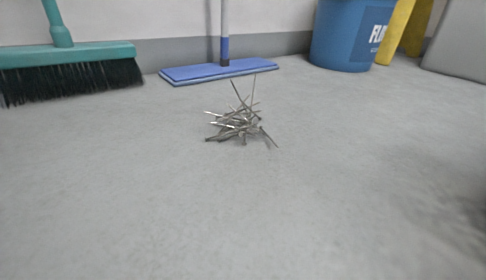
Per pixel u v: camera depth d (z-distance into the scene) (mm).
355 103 616
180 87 622
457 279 237
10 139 379
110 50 521
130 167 343
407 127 519
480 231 290
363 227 283
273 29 917
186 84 633
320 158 396
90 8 543
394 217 299
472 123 562
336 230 276
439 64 941
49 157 349
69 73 498
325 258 246
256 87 663
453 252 263
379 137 472
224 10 655
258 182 336
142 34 636
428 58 963
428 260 252
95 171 331
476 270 247
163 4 634
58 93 500
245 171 354
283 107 561
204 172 345
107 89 576
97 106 497
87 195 293
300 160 387
